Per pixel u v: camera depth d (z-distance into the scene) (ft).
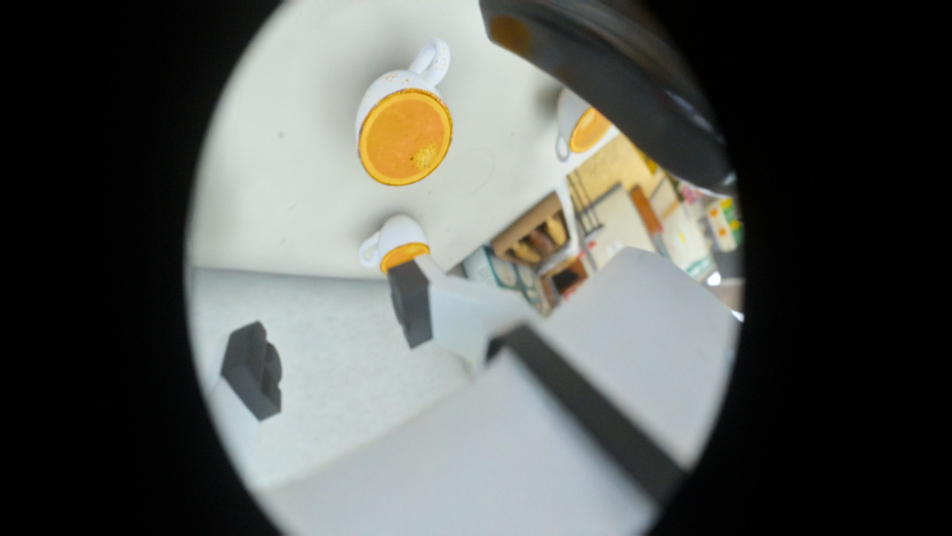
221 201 0.351
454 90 0.490
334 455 0.619
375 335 1.026
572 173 7.263
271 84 0.265
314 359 0.725
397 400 0.964
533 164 0.902
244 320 0.536
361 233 0.793
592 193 9.783
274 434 0.480
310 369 0.695
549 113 0.673
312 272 0.827
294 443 0.523
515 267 2.383
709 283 13.071
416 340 0.202
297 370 0.649
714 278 12.742
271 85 0.266
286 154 0.400
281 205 0.498
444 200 0.863
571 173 7.234
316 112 0.371
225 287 0.501
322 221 0.640
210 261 0.439
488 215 1.124
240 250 0.507
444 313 0.188
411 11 0.299
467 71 0.457
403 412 0.959
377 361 0.972
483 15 0.183
